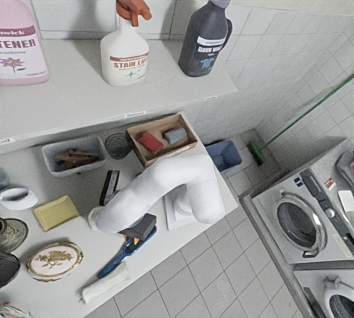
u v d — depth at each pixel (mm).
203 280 1666
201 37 615
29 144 814
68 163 818
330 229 1443
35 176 799
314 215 1459
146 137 977
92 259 769
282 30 1127
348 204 1387
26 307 662
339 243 1427
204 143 2042
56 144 810
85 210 817
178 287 1578
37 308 671
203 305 1603
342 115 1809
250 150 2378
